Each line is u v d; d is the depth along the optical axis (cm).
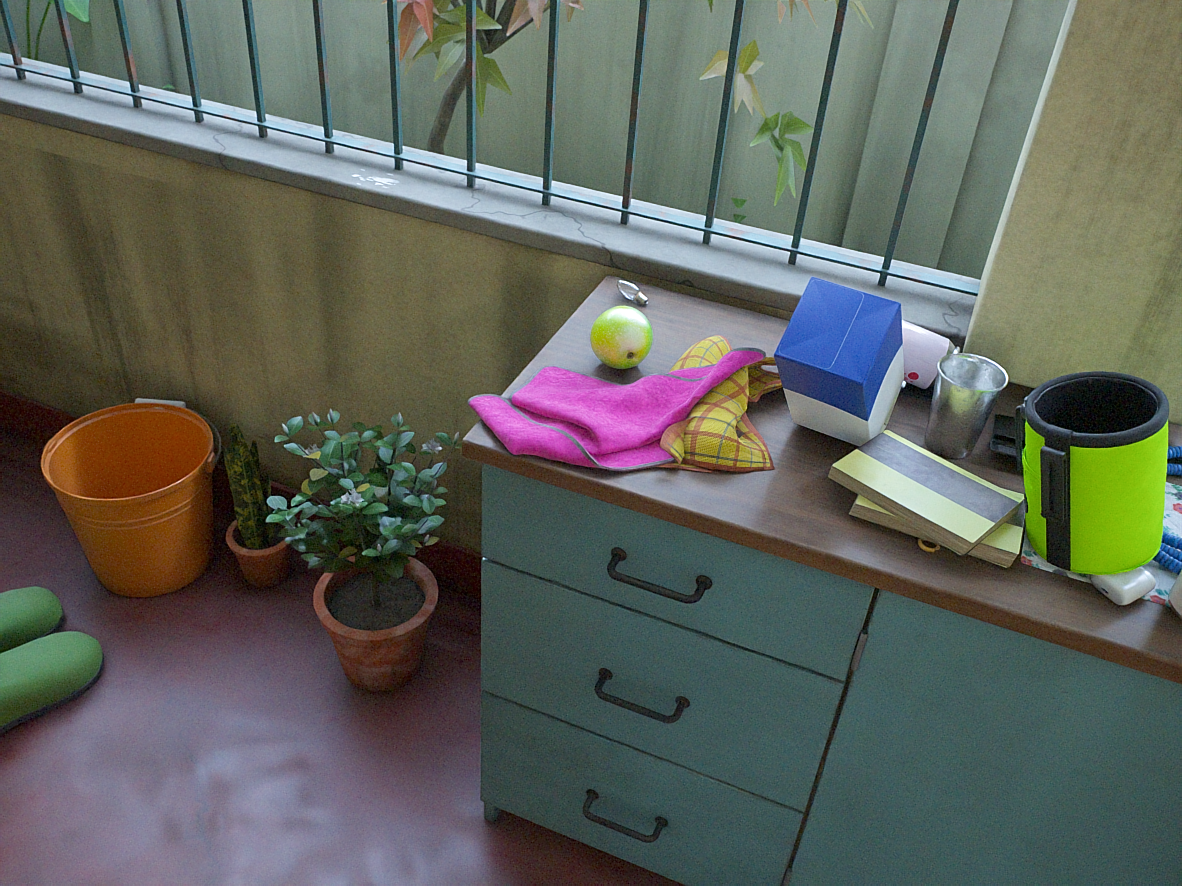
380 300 171.2
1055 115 109.2
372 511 156.9
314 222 167.8
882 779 122.7
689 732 131.4
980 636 106.3
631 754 138.2
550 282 156.7
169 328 194.4
